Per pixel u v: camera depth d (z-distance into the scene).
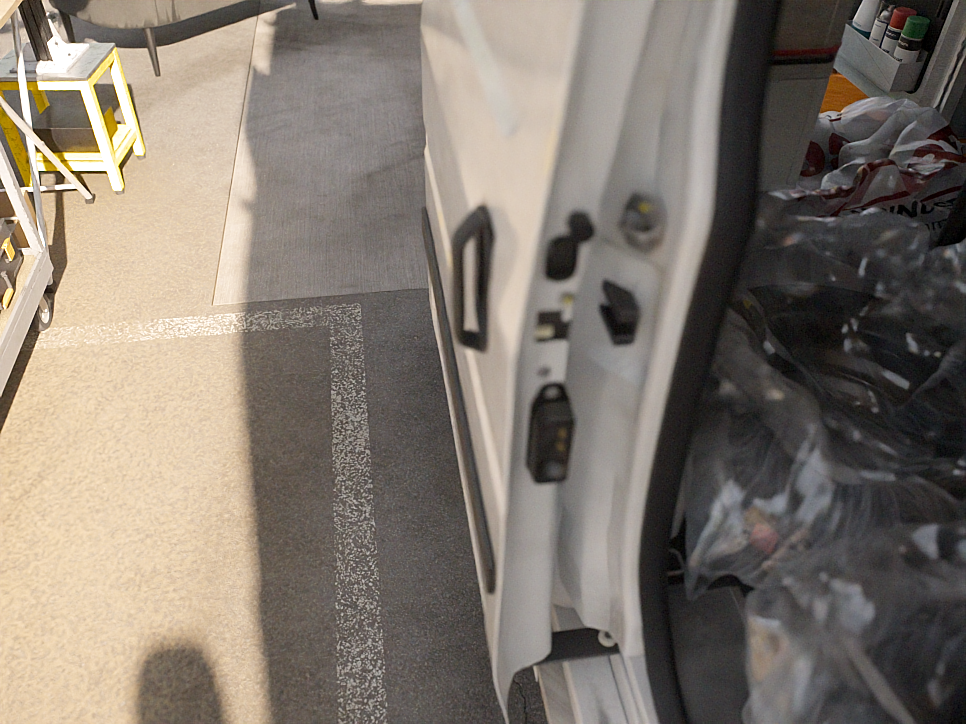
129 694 1.630
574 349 0.963
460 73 0.944
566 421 0.808
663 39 0.712
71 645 1.707
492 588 0.960
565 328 0.779
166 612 1.770
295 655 1.700
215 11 4.611
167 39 4.281
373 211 3.021
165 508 1.981
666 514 1.021
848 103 3.406
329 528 1.945
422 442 2.158
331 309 2.577
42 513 1.963
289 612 1.775
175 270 2.723
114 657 1.689
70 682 1.647
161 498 2.004
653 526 1.036
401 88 3.851
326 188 3.141
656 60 0.725
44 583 1.818
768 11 0.667
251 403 2.257
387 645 1.721
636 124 0.765
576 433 1.051
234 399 2.268
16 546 1.890
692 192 0.726
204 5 3.890
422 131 3.517
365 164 3.289
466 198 0.907
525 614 1.103
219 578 1.836
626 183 0.796
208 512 1.974
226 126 3.527
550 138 0.582
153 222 2.943
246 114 3.618
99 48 2.959
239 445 2.139
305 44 4.251
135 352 2.409
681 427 0.908
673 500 1.004
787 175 1.508
